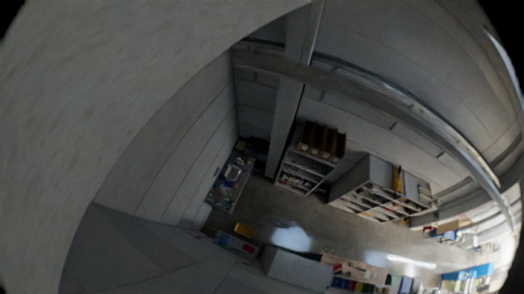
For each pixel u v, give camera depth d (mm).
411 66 1171
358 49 1424
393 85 1471
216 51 193
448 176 1893
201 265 1238
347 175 3554
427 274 2712
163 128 1607
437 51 782
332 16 1239
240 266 1929
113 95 92
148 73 115
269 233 3935
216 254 2054
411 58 1096
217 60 2007
